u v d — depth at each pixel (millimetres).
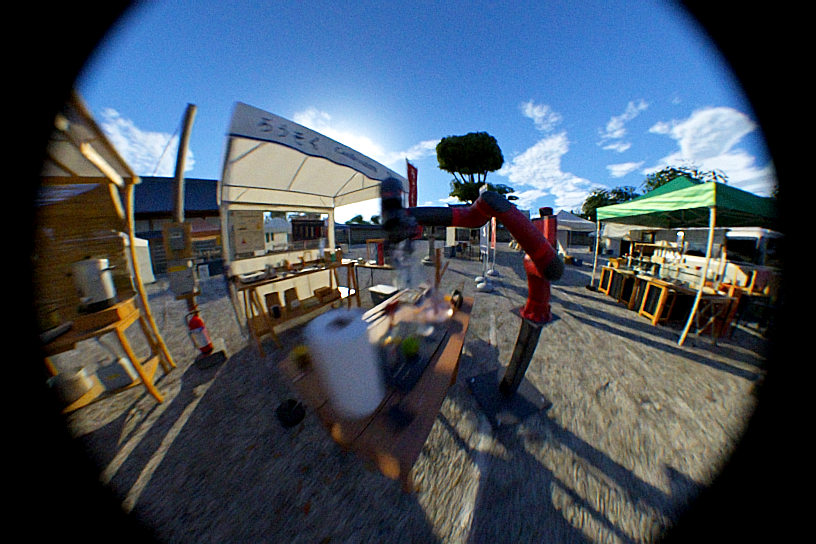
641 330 793
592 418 394
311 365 395
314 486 287
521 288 3118
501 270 4969
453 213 655
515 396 793
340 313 314
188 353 740
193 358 721
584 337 1150
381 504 261
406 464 154
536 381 874
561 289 2735
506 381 838
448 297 969
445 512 220
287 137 591
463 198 23647
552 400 655
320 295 2119
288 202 1908
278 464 331
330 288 2303
